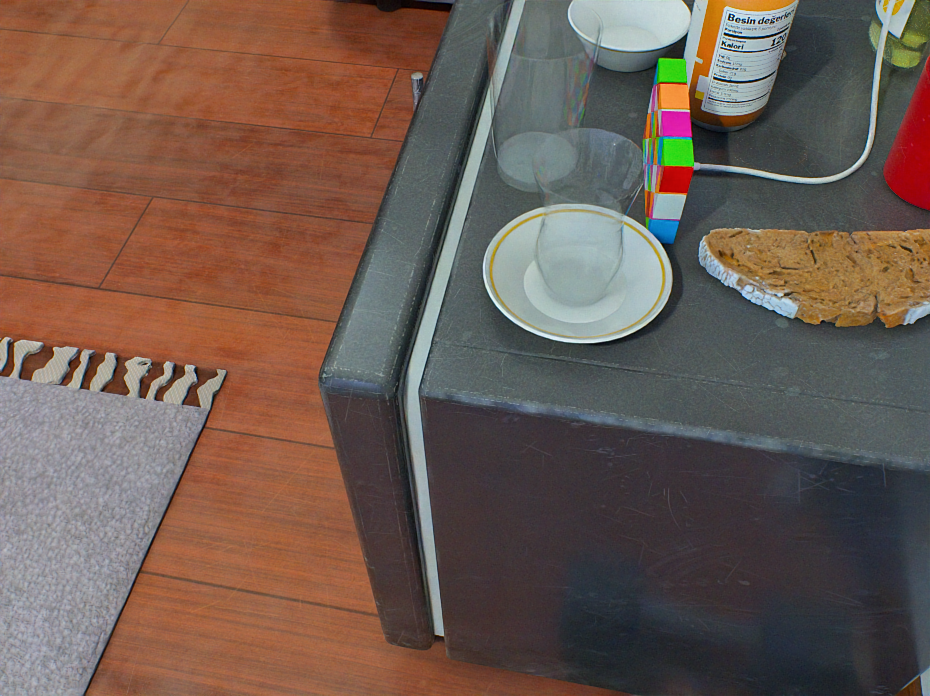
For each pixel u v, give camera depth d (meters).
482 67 0.703
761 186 0.603
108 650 0.918
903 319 0.517
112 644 0.922
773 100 0.661
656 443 0.496
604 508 0.567
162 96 1.503
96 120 1.466
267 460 1.055
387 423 0.538
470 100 0.676
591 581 0.658
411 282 0.561
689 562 0.603
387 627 0.828
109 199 1.346
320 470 1.045
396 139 1.420
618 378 0.506
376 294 0.555
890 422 0.484
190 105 1.486
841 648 0.666
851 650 0.665
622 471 0.527
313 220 1.308
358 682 0.893
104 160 1.403
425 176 0.622
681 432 0.485
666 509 0.552
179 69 1.550
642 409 0.492
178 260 1.263
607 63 0.677
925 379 0.501
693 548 0.586
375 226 0.595
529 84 0.679
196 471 1.048
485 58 0.711
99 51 1.589
